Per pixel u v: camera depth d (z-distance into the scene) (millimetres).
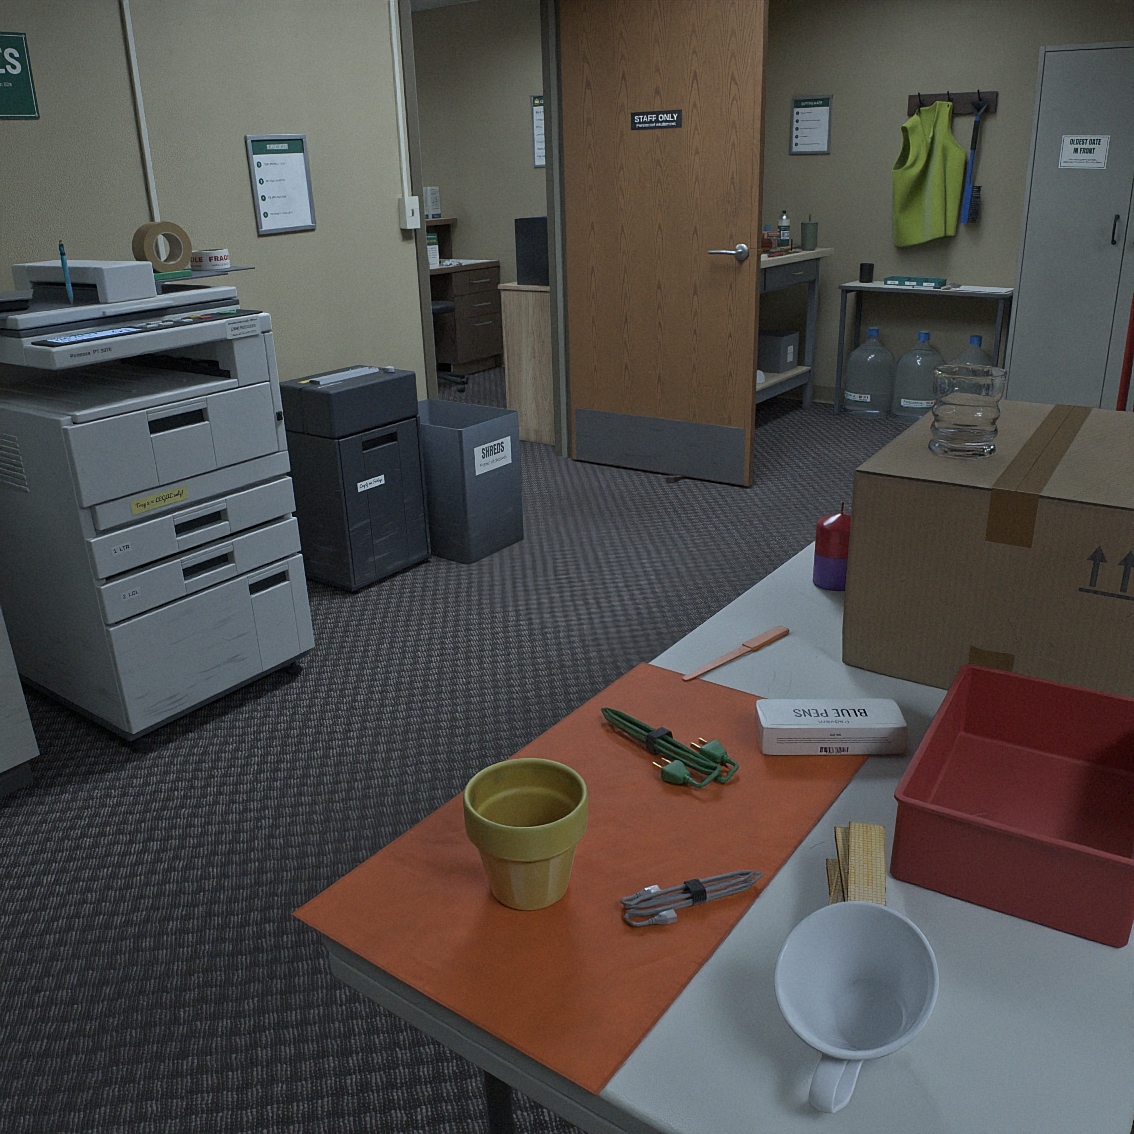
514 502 3722
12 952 1799
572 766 1020
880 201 5326
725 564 3517
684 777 975
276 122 3128
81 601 2315
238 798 2257
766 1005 718
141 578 2317
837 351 5743
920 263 5307
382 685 2749
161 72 2783
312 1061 1564
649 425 4511
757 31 3674
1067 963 742
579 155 4266
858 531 1140
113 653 2299
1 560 2530
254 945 1813
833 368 5790
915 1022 613
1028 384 4743
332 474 3193
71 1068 1552
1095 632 1029
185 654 2459
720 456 4357
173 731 2542
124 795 2276
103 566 2231
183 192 2919
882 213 5340
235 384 2425
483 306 6941
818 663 1217
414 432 3419
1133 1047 665
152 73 2762
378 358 3691
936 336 5381
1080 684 1055
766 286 4980
